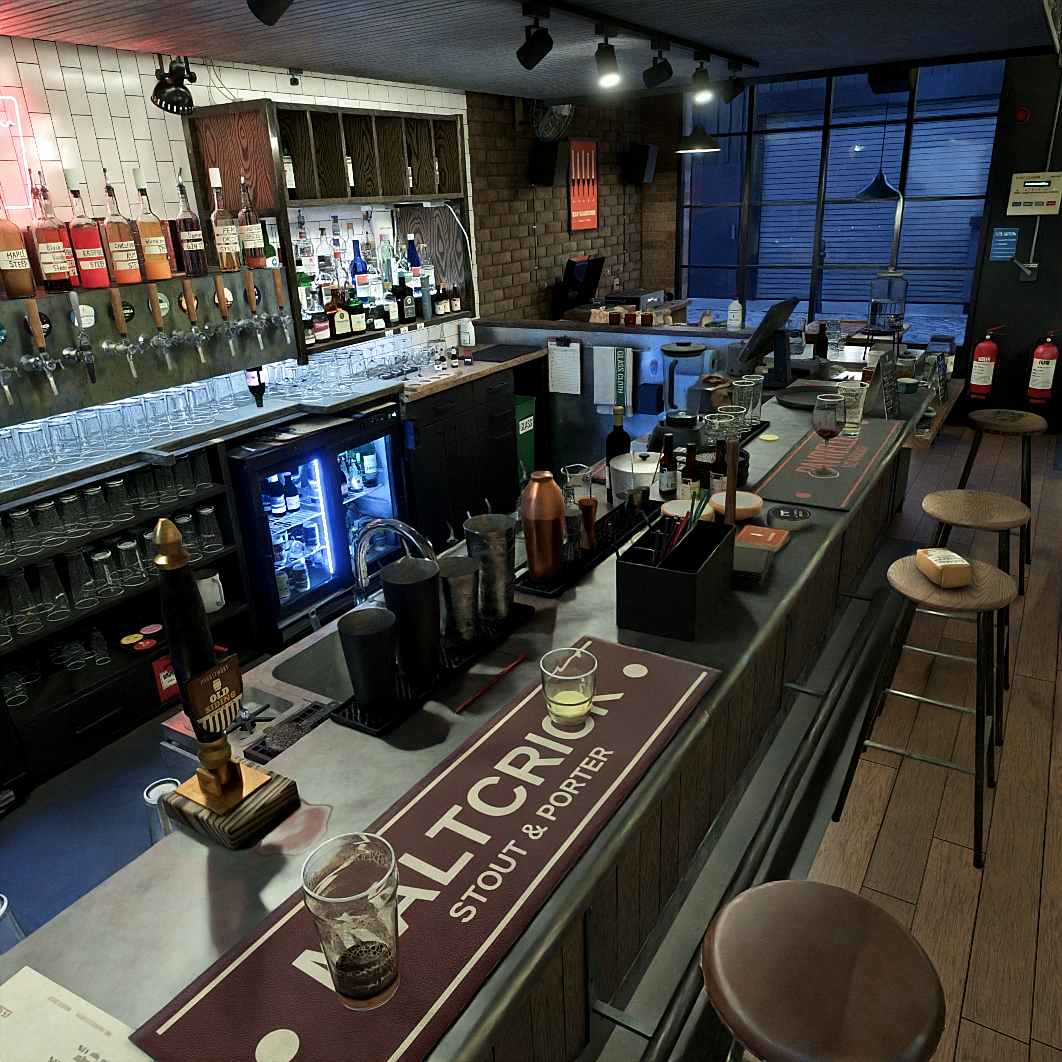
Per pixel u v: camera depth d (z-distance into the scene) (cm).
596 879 96.4
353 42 268.3
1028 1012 190.9
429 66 324.9
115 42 251.0
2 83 281.0
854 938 121.1
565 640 146.0
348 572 382.3
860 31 291.0
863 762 274.9
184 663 99.0
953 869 231.1
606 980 182.6
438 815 105.5
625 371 469.7
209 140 338.5
